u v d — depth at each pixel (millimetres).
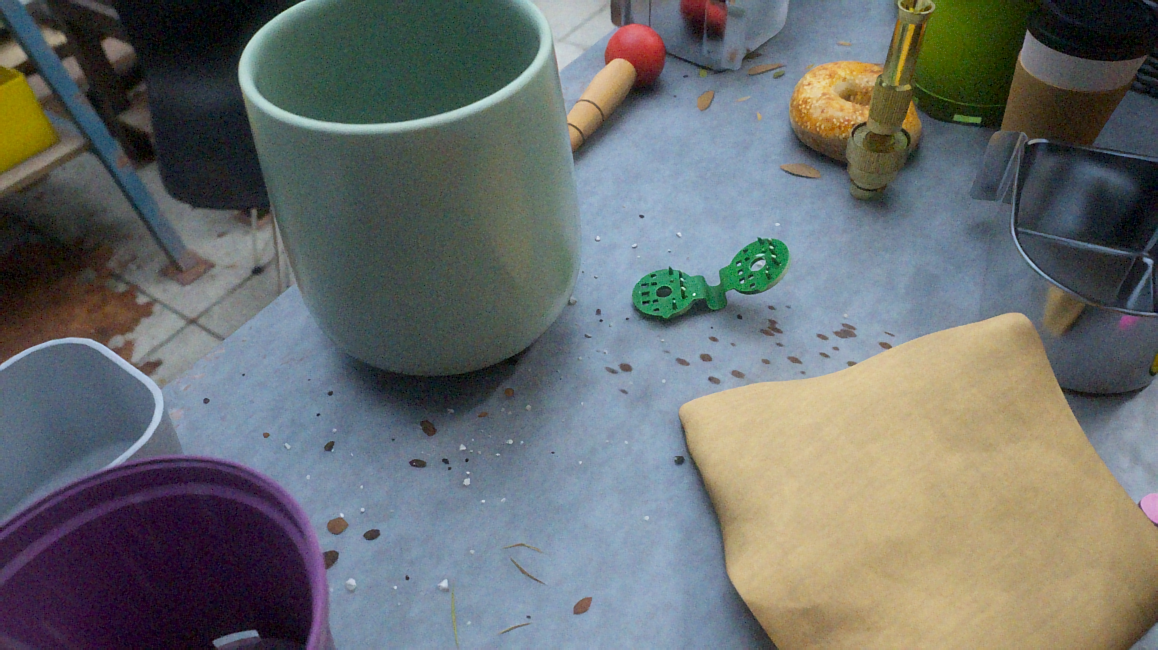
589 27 2476
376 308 368
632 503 379
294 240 366
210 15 1445
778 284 474
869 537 317
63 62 2200
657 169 553
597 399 422
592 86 577
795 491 332
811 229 505
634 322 458
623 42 593
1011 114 507
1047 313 393
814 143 545
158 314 1705
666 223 514
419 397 427
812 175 541
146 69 1396
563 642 337
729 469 358
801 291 469
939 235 497
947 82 556
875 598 311
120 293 1751
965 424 336
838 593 311
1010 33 514
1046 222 487
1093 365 395
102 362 369
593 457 397
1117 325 375
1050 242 488
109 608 296
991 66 534
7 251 1861
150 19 1385
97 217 1934
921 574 314
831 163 550
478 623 343
